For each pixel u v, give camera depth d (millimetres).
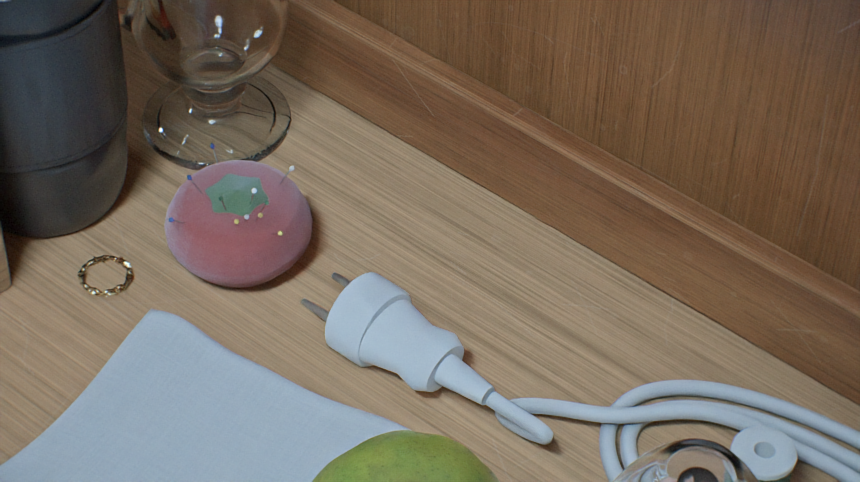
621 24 830
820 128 789
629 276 874
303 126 937
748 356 843
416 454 717
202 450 799
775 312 825
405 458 715
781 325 827
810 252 832
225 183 857
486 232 891
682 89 828
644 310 860
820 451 804
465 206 902
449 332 812
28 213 863
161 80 958
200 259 843
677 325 855
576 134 888
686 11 801
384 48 902
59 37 798
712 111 823
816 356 823
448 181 914
